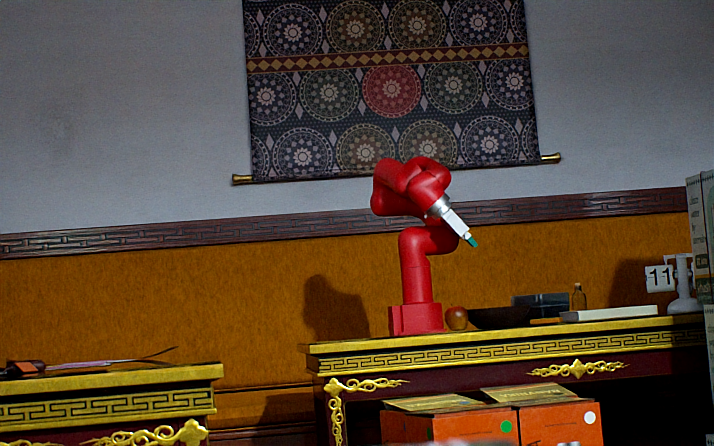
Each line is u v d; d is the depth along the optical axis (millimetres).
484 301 4777
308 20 4887
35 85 4785
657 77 5018
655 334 3574
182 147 4822
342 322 4720
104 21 4826
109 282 4650
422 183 3684
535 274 4802
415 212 3945
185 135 4826
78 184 4775
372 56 4892
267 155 4820
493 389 3391
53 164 4772
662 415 4089
